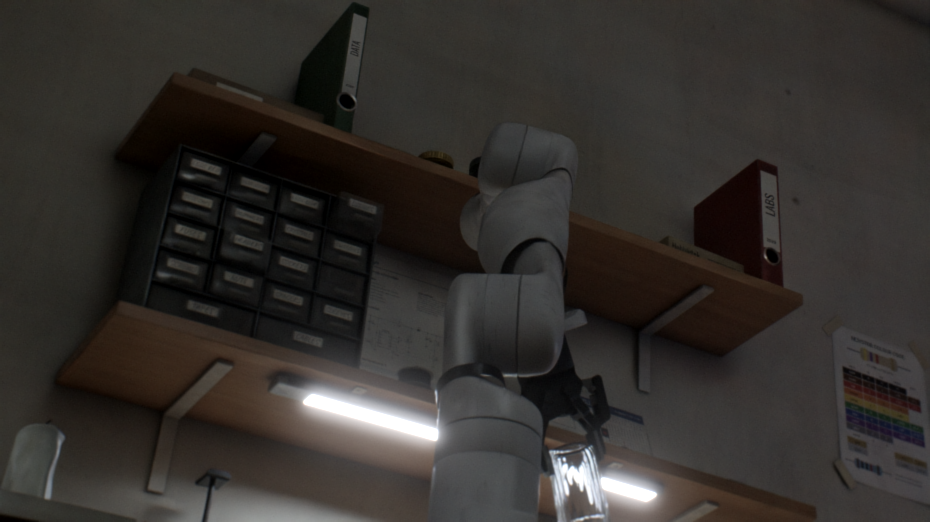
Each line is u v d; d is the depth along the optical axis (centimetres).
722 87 327.8
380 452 239.6
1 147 239.9
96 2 261.2
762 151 324.1
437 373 257.9
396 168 247.5
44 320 229.7
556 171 185.7
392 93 282.7
